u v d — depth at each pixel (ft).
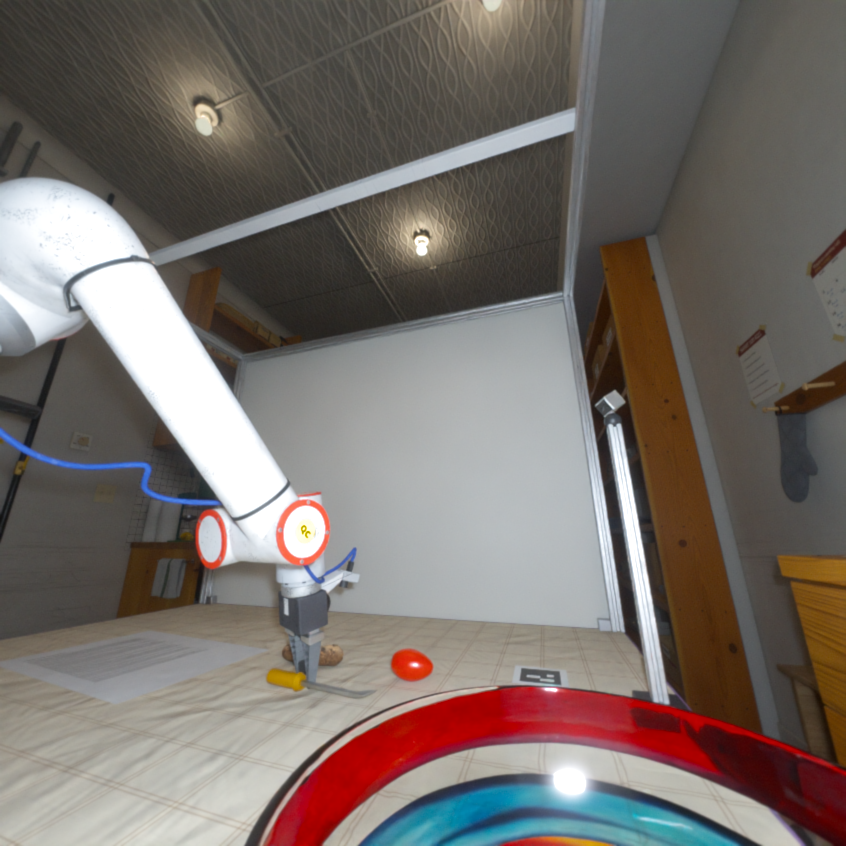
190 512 9.463
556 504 3.478
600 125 5.858
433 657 2.374
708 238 5.816
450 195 8.291
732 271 5.266
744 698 5.341
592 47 1.932
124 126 6.808
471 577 3.536
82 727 1.473
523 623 3.281
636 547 1.812
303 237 9.433
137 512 8.194
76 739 1.383
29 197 1.010
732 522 5.972
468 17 5.401
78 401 7.304
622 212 7.455
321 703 1.711
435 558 3.700
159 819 0.989
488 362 4.135
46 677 2.000
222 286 11.094
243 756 1.287
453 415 4.088
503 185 8.055
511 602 3.361
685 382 6.842
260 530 1.383
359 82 6.142
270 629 3.117
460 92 6.343
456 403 4.118
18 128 6.610
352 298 11.862
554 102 6.490
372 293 11.625
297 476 4.531
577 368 3.689
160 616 3.622
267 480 1.378
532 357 3.982
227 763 1.246
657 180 6.772
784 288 4.264
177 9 5.276
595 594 3.166
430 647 2.593
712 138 5.385
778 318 4.420
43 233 1.012
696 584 5.916
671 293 7.399
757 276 4.726
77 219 1.038
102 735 1.415
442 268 10.558
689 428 6.596
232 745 1.356
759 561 5.315
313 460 4.523
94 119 6.679
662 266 7.618
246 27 5.487
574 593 3.220
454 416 4.080
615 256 8.010
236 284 11.163
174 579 7.096
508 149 2.530
